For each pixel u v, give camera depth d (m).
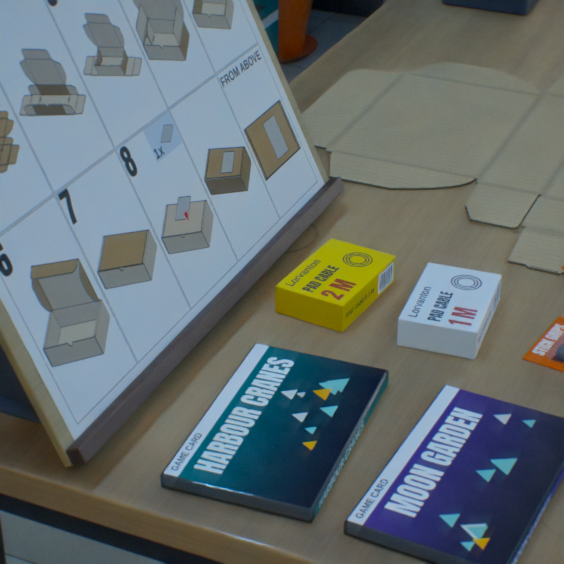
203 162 1.075
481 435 0.921
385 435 0.940
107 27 1.006
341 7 4.139
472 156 1.328
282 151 1.176
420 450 0.906
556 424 0.932
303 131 1.213
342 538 0.847
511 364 1.017
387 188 1.269
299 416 0.939
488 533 0.834
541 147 1.348
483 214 1.222
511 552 0.819
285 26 3.734
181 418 0.955
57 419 0.883
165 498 0.879
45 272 0.900
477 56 1.573
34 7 0.942
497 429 0.927
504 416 0.940
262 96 1.167
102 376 0.927
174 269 1.017
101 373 0.927
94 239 0.948
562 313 1.081
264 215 1.133
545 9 1.718
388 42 1.612
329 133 1.374
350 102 1.444
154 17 1.058
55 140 0.934
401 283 1.120
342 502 0.877
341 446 0.910
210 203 1.072
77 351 0.911
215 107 1.104
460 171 1.299
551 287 1.116
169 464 0.892
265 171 1.147
